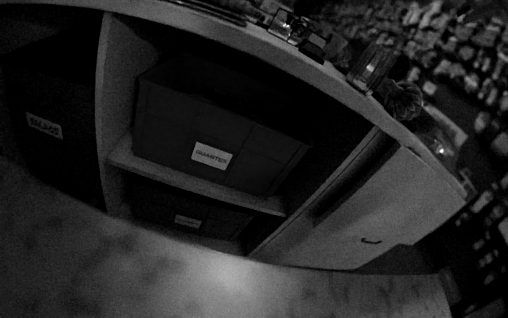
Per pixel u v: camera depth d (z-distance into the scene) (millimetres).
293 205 536
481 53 1118
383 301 190
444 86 1789
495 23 820
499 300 527
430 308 206
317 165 492
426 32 1938
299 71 265
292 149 443
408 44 2250
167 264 137
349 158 398
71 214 121
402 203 447
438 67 1788
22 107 322
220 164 465
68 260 98
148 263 131
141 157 454
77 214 124
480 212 1133
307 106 641
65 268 93
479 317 618
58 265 91
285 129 614
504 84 905
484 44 990
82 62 645
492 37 867
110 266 114
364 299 184
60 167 475
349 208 445
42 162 459
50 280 81
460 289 1038
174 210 589
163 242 149
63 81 294
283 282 168
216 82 619
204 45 723
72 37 499
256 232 700
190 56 558
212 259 158
